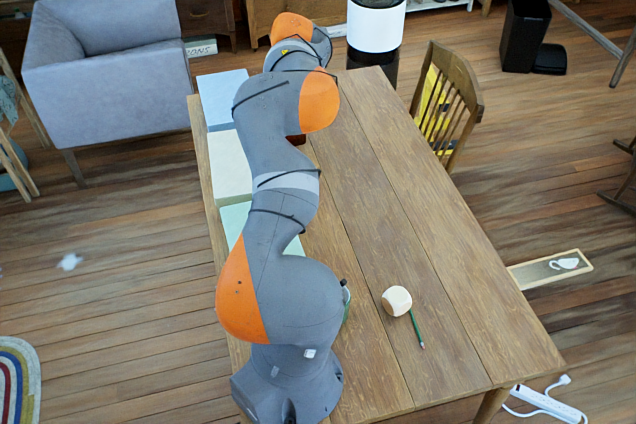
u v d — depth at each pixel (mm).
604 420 1950
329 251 1554
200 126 1957
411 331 1373
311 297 946
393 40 2231
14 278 2421
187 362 2130
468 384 1274
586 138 3031
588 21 3932
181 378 2085
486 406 1589
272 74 1102
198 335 2212
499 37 3794
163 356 2149
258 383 1125
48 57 2401
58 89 2348
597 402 1995
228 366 2116
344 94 2084
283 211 1006
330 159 1825
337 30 3789
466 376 1288
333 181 1752
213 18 3460
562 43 3728
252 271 962
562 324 2222
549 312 2262
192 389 2054
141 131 2618
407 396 1256
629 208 2587
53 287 2385
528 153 2951
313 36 1413
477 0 4177
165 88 2481
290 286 945
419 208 1665
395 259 1531
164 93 2498
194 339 2199
